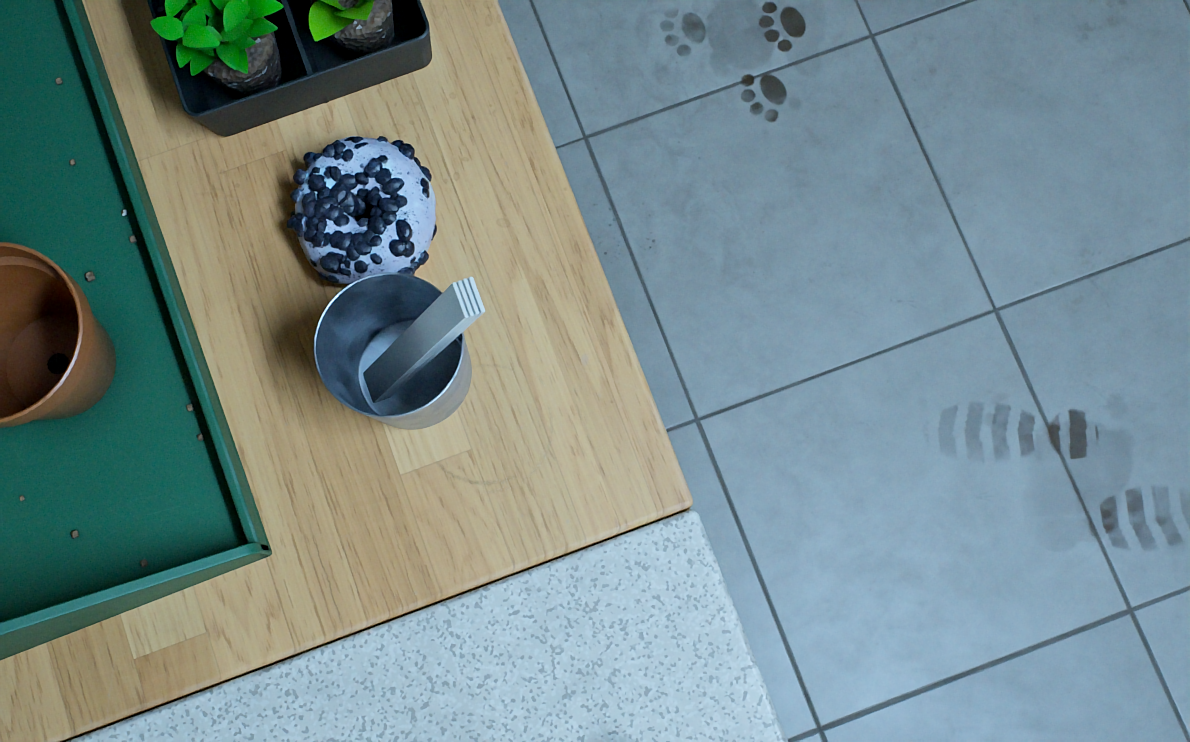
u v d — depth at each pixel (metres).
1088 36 1.685
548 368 0.685
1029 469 1.579
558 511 0.670
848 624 1.548
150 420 0.678
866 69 1.682
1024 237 1.635
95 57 0.706
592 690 0.653
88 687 0.657
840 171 1.656
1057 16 1.691
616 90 1.682
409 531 0.669
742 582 1.559
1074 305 1.617
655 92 1.681
